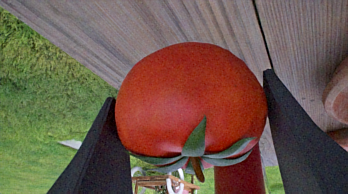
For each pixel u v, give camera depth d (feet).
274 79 0.253
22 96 5.986
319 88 0.682
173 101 0.214
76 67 4.810
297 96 0.729
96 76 5.011
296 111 0.217
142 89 0.232
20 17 0.498
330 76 0.628
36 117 7.390
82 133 8.363
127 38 0.538
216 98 0.217
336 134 0.928
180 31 0.510
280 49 0.545
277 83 0.248
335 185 0.165
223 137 0.229
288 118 0.216
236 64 0.248
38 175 17.312
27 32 4.006
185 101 0.214
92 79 5.076
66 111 6.745
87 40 0.551
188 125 0.216
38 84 5.552
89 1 0.453
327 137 0.191
